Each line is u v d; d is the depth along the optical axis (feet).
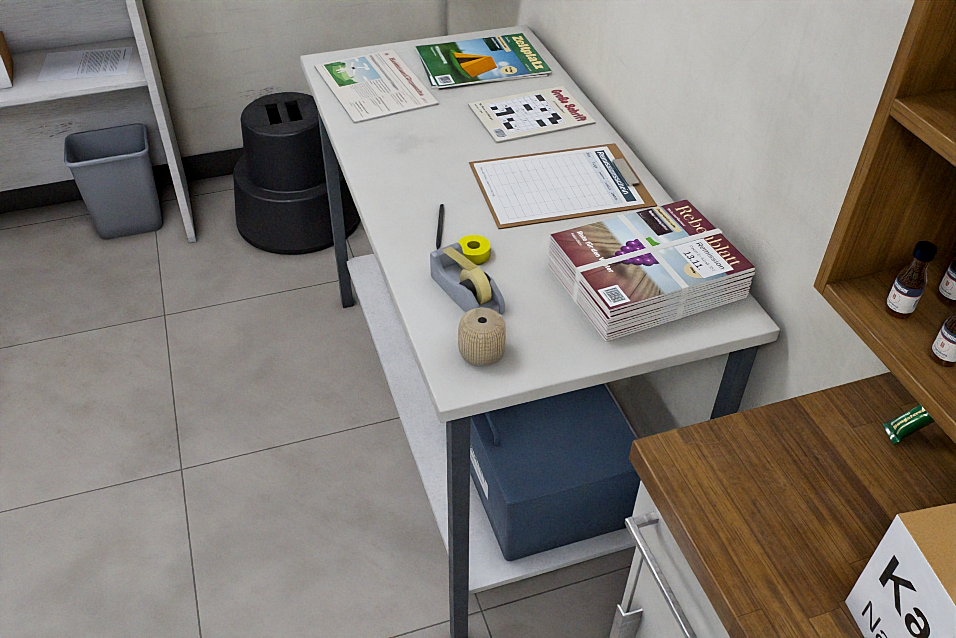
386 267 5.139
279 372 8.112
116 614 6.347
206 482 7.207
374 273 8.246
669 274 4.769
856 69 3.885
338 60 6.945
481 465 6.067
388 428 7.648
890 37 3.650
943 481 3.583
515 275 5.101
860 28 3.806
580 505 5.814
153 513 6.981
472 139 6.158
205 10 9.083
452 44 7.139
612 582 6.593
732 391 5.168
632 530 3.712
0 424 7.617
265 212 9.064
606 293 4.650
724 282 4.804
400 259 5.193
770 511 3.470
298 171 8.921
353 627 6.306
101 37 8.841
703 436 3.743
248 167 9.093
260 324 8.572
